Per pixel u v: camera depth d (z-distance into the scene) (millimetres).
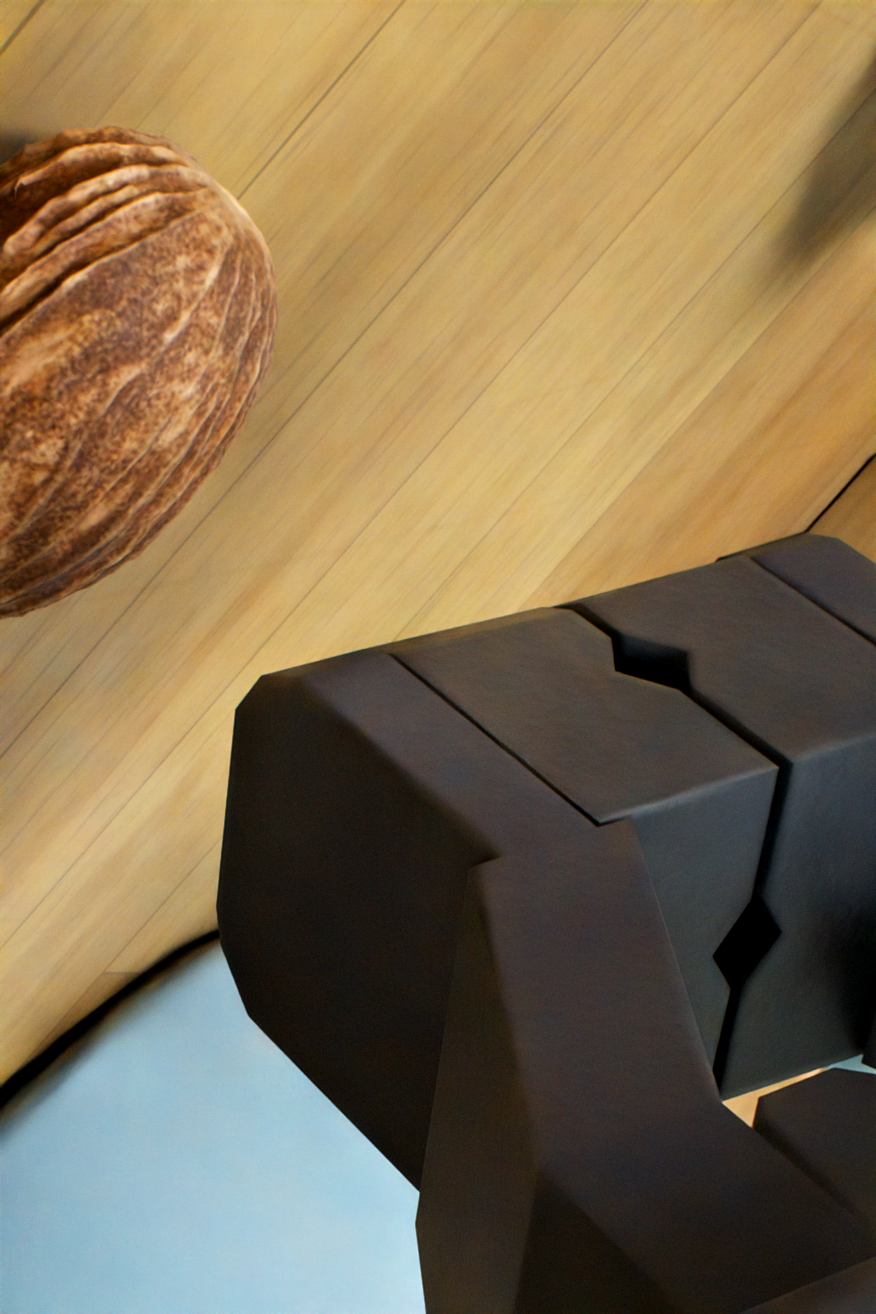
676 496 385
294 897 130
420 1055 125
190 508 235
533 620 131
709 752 124
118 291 156
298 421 240
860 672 130
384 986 126
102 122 172
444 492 292
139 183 158
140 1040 332
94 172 158
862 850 130
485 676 127
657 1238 98
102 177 157
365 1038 128
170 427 160
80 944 311
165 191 158
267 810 130
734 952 132
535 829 118
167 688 267
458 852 119
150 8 166
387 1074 128
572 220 259
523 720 124
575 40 225
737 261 317
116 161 158
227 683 281
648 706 126
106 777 273
